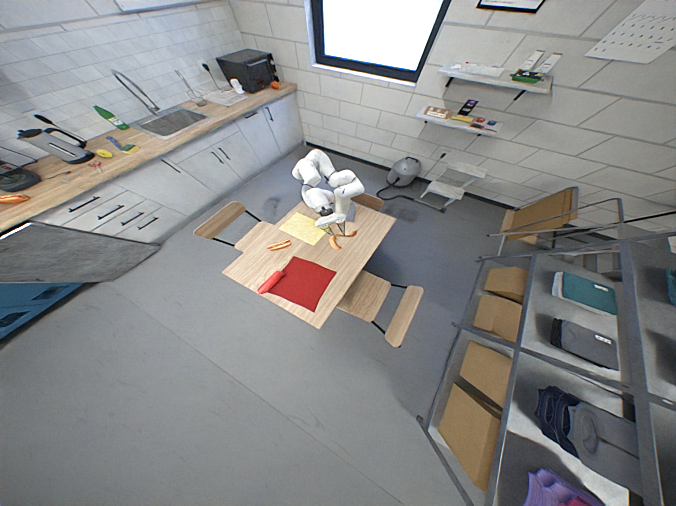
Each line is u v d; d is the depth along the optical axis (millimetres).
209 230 1050
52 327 1392
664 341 614
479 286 1474
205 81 1543
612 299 988
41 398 1178
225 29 1501
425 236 1848
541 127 1253
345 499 974
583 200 1574
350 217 1116
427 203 2037
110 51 1131
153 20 1188
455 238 1838
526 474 694
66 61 1037
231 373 1253
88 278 1372
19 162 1115
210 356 1303
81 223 1167
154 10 1173
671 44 789
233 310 1466
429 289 1566
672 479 455
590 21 829
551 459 715
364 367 1276
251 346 1337
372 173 2343
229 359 1294
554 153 1358
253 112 1647
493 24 957
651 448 487
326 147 2497
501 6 892
